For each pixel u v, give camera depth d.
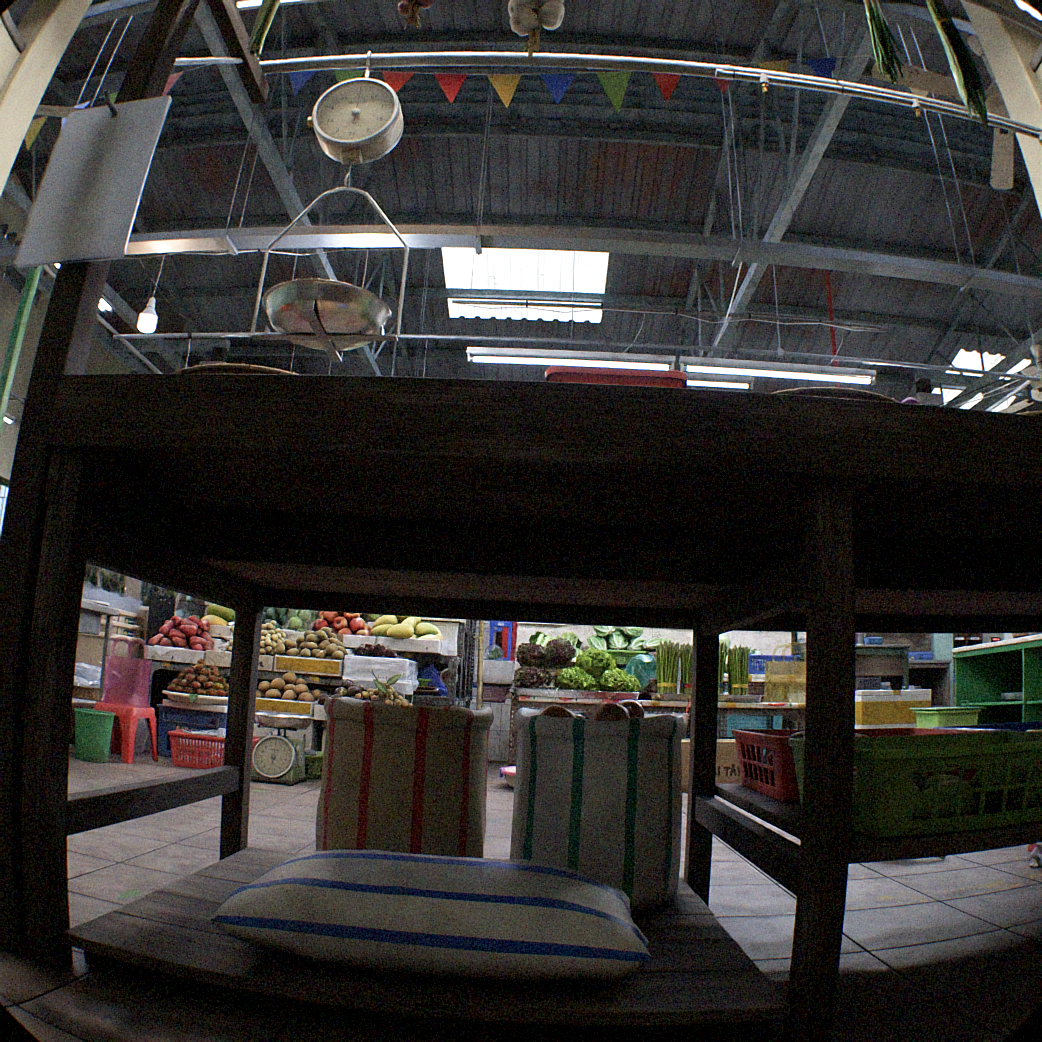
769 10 5.306
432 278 9.151
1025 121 2.002
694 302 9.158
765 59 5.468
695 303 9.155
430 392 1.006
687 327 9.671
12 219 7.610
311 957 0.930
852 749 0.918
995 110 2.929
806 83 1.624
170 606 4.650
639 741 1.379
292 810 2.593
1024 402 6.267
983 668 5.295
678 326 9.708
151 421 1.007
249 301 9.634
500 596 1.706
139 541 1.213
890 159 7.037
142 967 0.934
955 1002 0.892
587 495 1.267
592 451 0.985
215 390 1.014
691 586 1.428
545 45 5.943
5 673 0.950
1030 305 8.636
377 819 1.346
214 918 0.919
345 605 1.807
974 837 0.899
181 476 1.278
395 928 0.932
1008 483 0.965
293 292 1.446
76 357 1.080
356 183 7.921
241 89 4.098
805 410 0.991
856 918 1.440
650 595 1.575
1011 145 3.166
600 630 4.929
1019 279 3.595
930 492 1.180
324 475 1.247
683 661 4.462
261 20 1.259
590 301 9.182
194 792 1.424
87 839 1.707
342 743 1.411
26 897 0.886
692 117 7.058
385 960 0.927
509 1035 0.912
